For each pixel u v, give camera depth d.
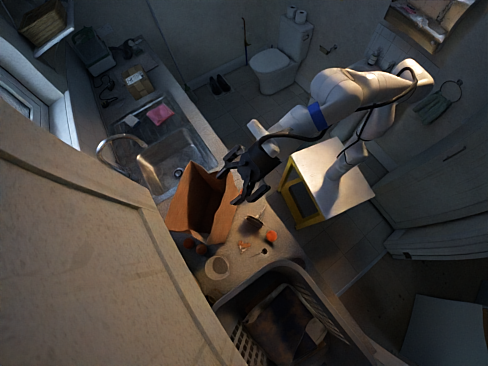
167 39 1.713
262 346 0.634
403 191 1.343
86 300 0.122
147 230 0.294
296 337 0.655
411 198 1.303
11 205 0.099
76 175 0.190
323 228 1.734
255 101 2.302
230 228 0.887
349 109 0.305
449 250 0.954
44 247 0.113
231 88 2.393
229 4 1.742
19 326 0.062
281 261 0.580
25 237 0.100
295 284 0.718
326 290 0.771
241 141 2.104
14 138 0.119
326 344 0.689
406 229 1.547
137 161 1.039
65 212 0.155
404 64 0.391
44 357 0.063
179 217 0.654
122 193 0.274
